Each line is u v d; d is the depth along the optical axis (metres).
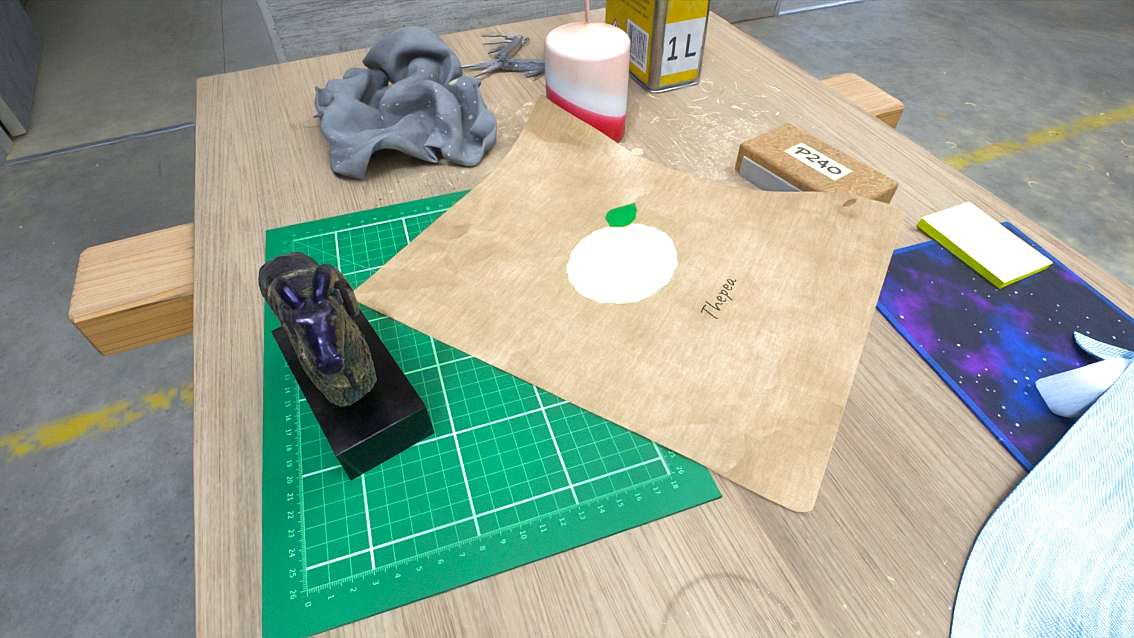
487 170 0.493
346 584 0.265
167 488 1.061
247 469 0.307
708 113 0.558
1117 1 2.767
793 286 0.397
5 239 1.541
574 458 0.308
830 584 0.268
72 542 0.991
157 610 0.919
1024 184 1.710
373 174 0.489
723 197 0.462
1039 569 0.266
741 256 0.417
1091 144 1.867
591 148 0.493
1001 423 0.323
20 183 1.718
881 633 0.253
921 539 0.281
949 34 2.452
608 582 0.269
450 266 0.406
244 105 0.571
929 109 2.009
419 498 0.293
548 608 0.261
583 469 0.304
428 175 0.488
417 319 0.372
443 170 0.493
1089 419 0.302
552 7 2.153
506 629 0.255
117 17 2.595
